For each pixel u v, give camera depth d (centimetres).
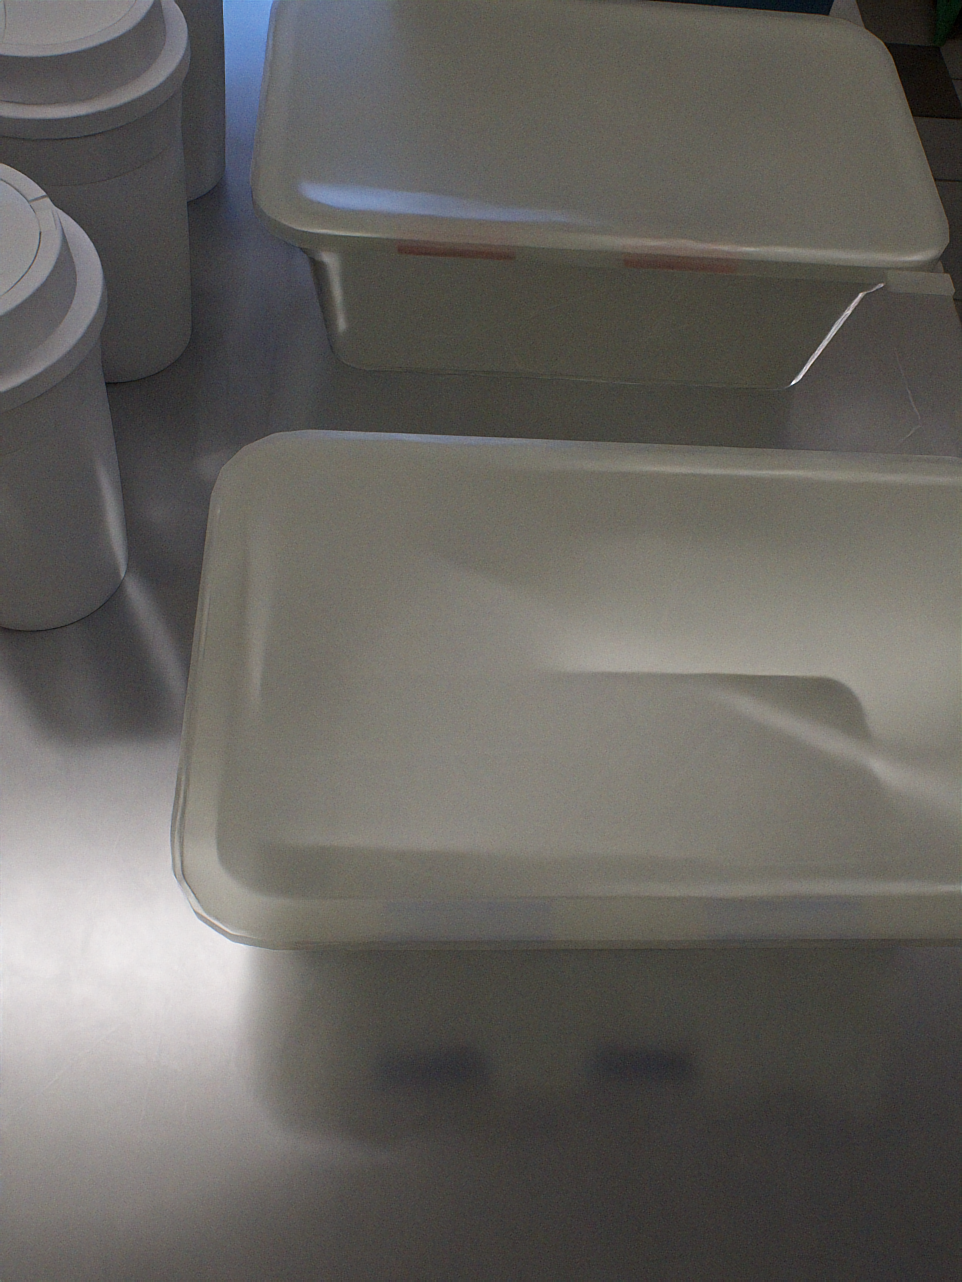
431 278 47.2
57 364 33.4
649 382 54.0
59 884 39.8
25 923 39.0
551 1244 35.7
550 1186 36.5
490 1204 36.1
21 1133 35.7
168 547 47.2
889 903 33.4
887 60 52.3
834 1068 39.3
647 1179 36.9
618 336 50.8
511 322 49.8
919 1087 39.3
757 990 40.4
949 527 41.2
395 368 52.5
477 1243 35.5
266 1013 38.3
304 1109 36.9
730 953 41.0
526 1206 36.1
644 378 53.6
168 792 41.9
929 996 40.9
